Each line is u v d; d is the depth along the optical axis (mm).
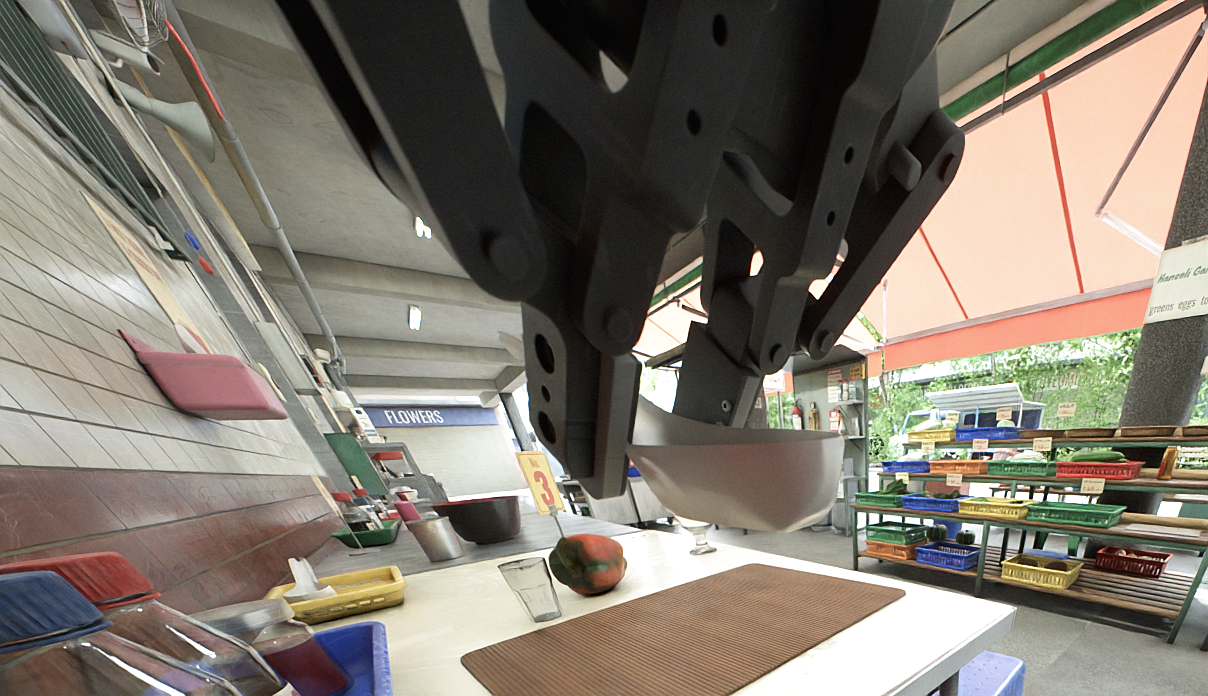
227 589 497
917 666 301
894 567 3192
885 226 93
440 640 386
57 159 680
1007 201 2973
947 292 4012
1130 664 1719
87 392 430
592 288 62
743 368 102
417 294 4978
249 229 3792
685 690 277
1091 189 2725
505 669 317
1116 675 1643
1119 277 3303
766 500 81
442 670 327
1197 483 1784
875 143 83
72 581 142
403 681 313
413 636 399
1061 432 2408
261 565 626
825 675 294
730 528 5162
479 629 408
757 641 343
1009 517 2164
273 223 3136
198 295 1154
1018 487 4141
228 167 3015
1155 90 2144
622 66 52
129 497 408
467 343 7935
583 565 465
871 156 85
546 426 88
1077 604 2368
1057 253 3261
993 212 3087
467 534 843
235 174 3093
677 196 56
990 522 2240
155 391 586
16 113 617
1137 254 3066
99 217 718
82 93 1141
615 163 52
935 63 77
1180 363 2061
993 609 397
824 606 411
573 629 386
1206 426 1880
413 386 10258
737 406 107
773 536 4538
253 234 3875
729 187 78
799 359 3865
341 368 8877
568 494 5362
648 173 52
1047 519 2035
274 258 4156
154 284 816
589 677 299
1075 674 1661
